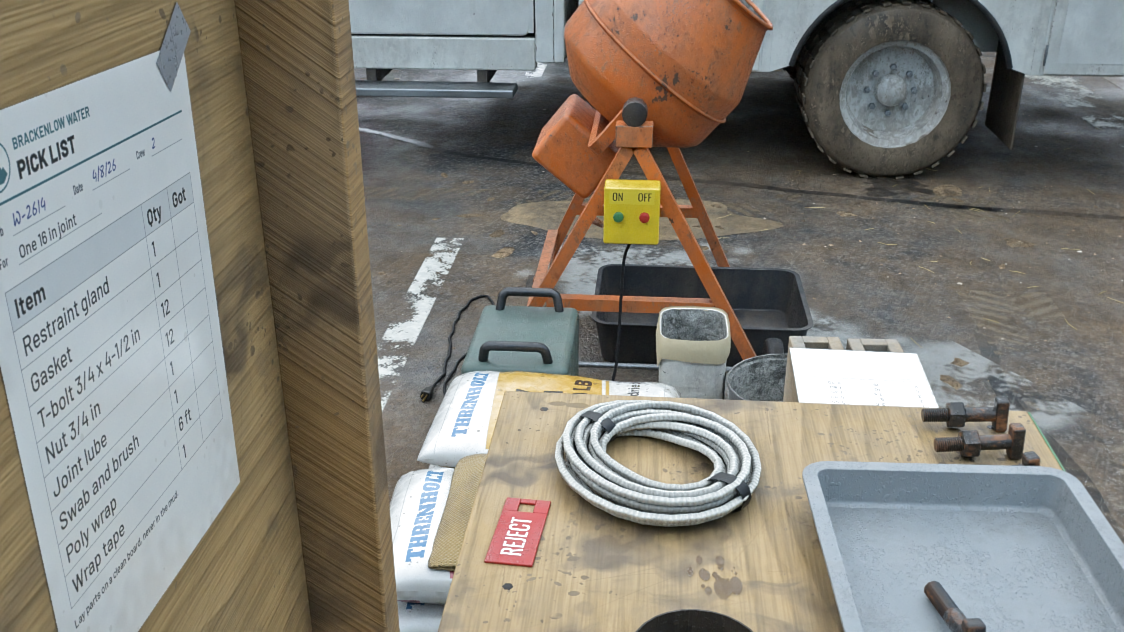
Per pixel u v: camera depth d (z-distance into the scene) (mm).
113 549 546
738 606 1102
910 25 4930
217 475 676
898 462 1346
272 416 774
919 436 1402
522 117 6371
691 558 1174
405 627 1925
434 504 2036
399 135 6024
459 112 6486
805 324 3457
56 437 490
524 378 2508
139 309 565
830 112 5129
